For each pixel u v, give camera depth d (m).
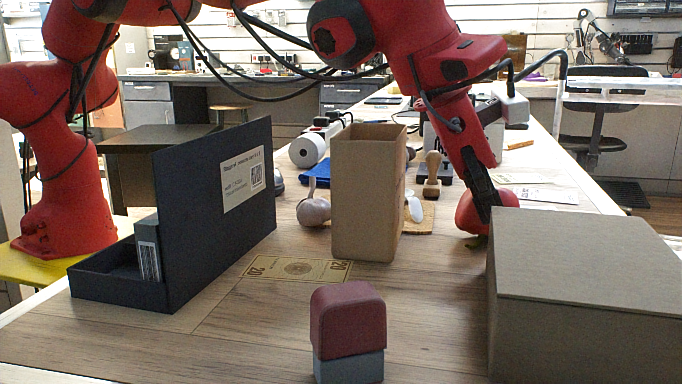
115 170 2.746
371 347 0.369
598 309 0.347
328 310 0.350
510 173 0.986
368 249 0.596
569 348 0.360
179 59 3.825
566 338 0.358
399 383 0.385
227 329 0.460
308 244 0.652
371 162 0.563
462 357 0.416
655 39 3.247
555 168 1.031
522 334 0.367
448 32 0.535
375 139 0.682
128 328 0.462
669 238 2.088
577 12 3.308
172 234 0.473
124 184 2.786
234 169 0.577
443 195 0.856
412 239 0.666
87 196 1.002
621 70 2.525
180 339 0.445
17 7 4.124
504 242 0.453
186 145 0.483
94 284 0.504
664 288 0.367
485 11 3.437
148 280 0.488
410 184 0.924
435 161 0.832
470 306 0.496
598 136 2.645
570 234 0.470
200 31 3.967
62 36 0.838
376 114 1.826
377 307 0.360
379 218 0.580
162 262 0.481
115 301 0.502
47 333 0.455
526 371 0.375
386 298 0.513
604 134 3.490
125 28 3.816
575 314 0.351
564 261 0.413
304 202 0.688
